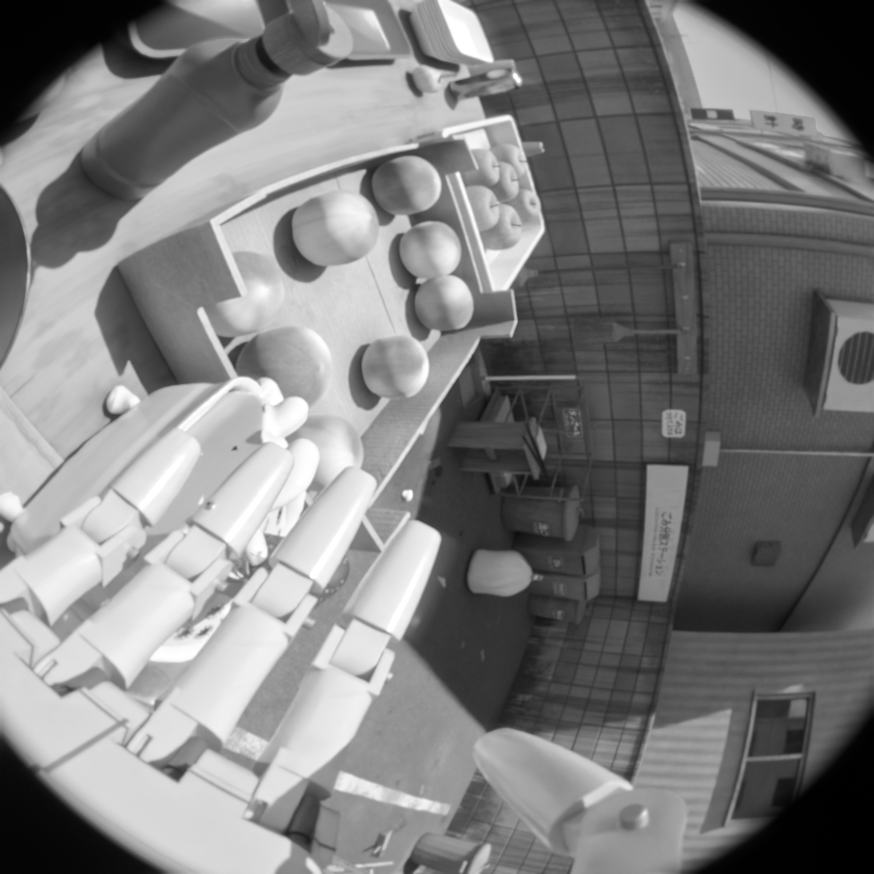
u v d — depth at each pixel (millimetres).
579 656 4042
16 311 159
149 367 310
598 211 2145
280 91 194
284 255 415
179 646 202
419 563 105
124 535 83
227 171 346
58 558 68
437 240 552
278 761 59
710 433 3561
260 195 248
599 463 3341
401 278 598
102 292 265
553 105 1812
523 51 1632
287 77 176
